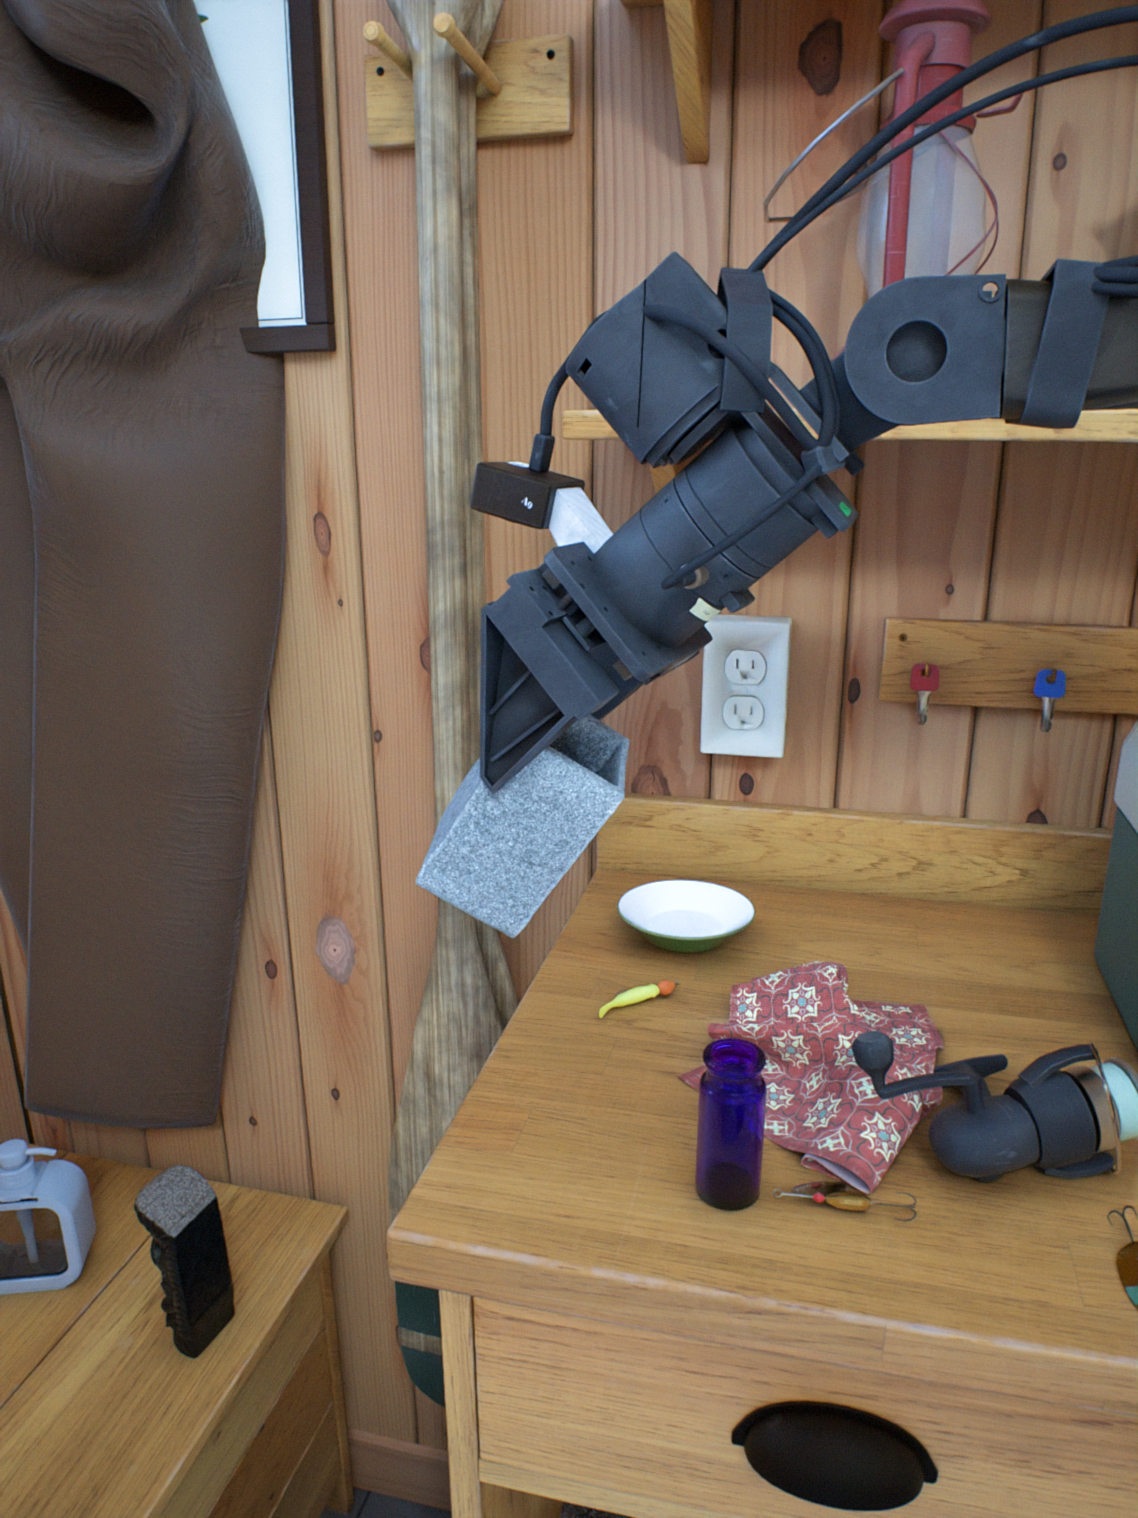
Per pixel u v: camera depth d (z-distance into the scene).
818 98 0.781
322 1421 1.214
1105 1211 0.539
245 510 0.923
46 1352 0.983
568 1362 0.560
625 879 0.958
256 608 0.957
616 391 0.461
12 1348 0.986
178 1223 0.949
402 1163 1.053
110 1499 0.840
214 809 0.996
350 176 0.882
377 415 0.935
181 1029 1.080
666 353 0.450
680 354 0.450
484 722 0.515
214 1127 1.226
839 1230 0.530
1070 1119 0.543
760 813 0.930
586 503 0.526
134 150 0.837
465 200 0.814
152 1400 0.933
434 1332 1.108
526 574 0.484
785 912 0.889
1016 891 0.893
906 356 0.435
